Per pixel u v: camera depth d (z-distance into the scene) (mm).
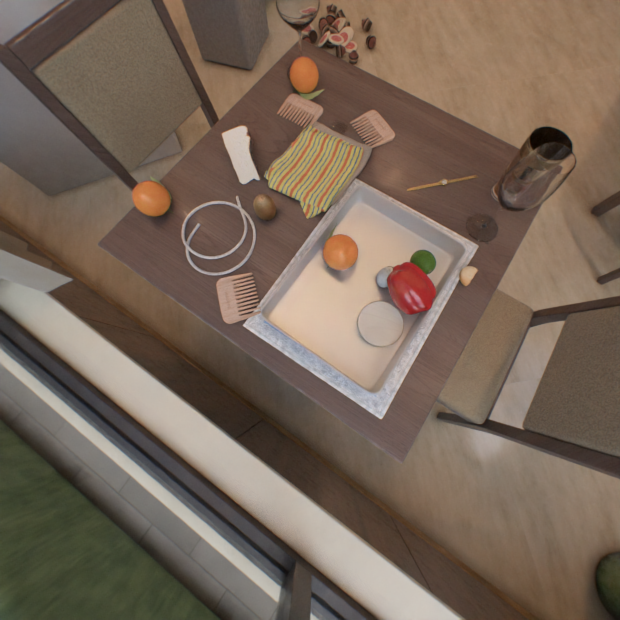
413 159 752
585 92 1811
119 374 775
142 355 916
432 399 592
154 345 1130
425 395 594
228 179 731
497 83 1824
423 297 558
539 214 1570
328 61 843
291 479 770
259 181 730
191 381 1006
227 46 1716
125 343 916
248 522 663
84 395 734
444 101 1780
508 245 688
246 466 718
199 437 735
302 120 784
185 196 716
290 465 870
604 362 654
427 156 755
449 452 1247
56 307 823
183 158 747
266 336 619
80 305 977
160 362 973
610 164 1664
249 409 1179
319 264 664
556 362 767
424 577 746
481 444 1257
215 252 676
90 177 1571
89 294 1206
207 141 762
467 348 910
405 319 631
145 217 699
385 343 606
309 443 1252
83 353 789
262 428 1044
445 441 1259
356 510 885
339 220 686
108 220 1536
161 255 673
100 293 1358
